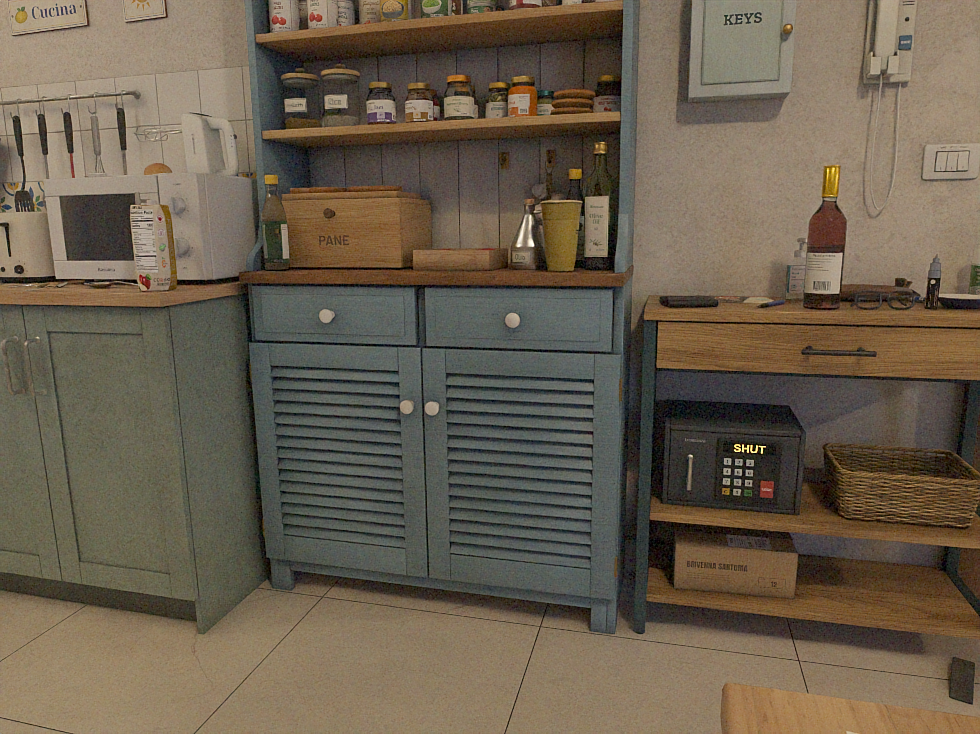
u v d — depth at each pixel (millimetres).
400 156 1922
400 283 1623
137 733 1377
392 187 1742
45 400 1673
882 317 1411
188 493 1641
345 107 1741
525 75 1795
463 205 1903
